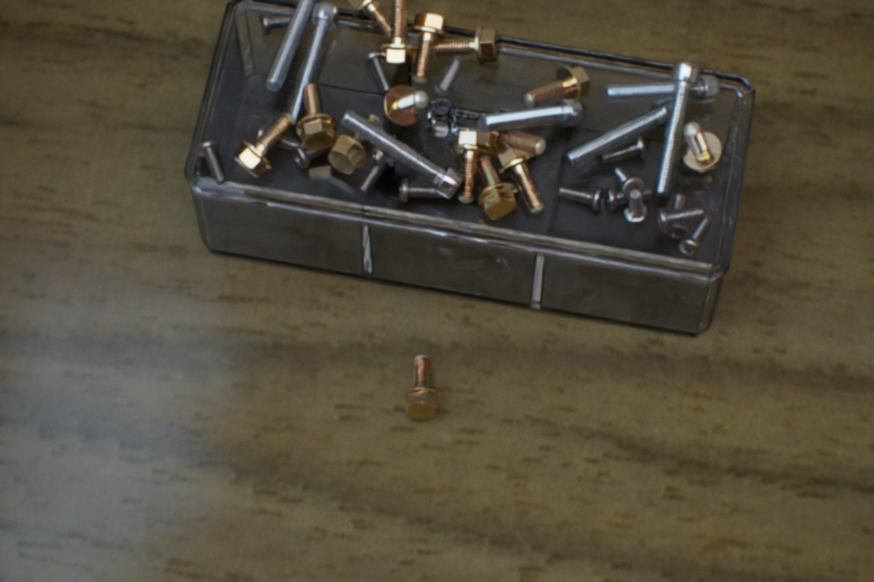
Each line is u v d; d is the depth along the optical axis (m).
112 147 1.103
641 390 1.053
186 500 1.031
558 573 1.018
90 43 1.126
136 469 1.037
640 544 1.024
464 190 1.004
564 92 1.020
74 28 1.129
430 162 0.999
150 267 1.077
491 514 1.029
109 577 1.017
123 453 1.040
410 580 1.017
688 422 1.047
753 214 1.089
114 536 1.025
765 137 1.106
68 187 1.094
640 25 1.131
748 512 1.030
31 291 1.072
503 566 1.020
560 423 1.047
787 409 1.050
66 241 1.083
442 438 1.044
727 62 1.122
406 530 1.026
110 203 1.091
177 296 1.071
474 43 1.030
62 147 1.103
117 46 1.125
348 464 1.038
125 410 1.049
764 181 1.096
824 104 1.113
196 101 1.113
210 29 1.129
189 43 1.126
